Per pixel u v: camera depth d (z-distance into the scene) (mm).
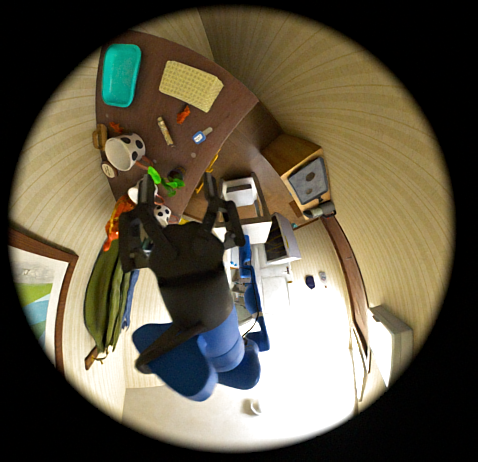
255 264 2232
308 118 205
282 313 1287
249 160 851
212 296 62
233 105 109
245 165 902
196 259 84
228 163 885
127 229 59
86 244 151
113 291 208
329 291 1045
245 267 602
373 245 193
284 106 252
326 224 1272
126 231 58
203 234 85
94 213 176
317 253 1484
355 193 234
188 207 1474
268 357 806
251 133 617
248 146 724
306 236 1785
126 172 198
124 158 143
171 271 72
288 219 1736
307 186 506
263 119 501
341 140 148
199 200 1351
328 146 236
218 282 70
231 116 130
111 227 193
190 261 81
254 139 662
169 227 79
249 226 626
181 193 316
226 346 55
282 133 566
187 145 179
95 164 110
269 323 1600
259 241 862
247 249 668
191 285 59
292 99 172
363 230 259
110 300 183
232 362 52
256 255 2316
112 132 84
